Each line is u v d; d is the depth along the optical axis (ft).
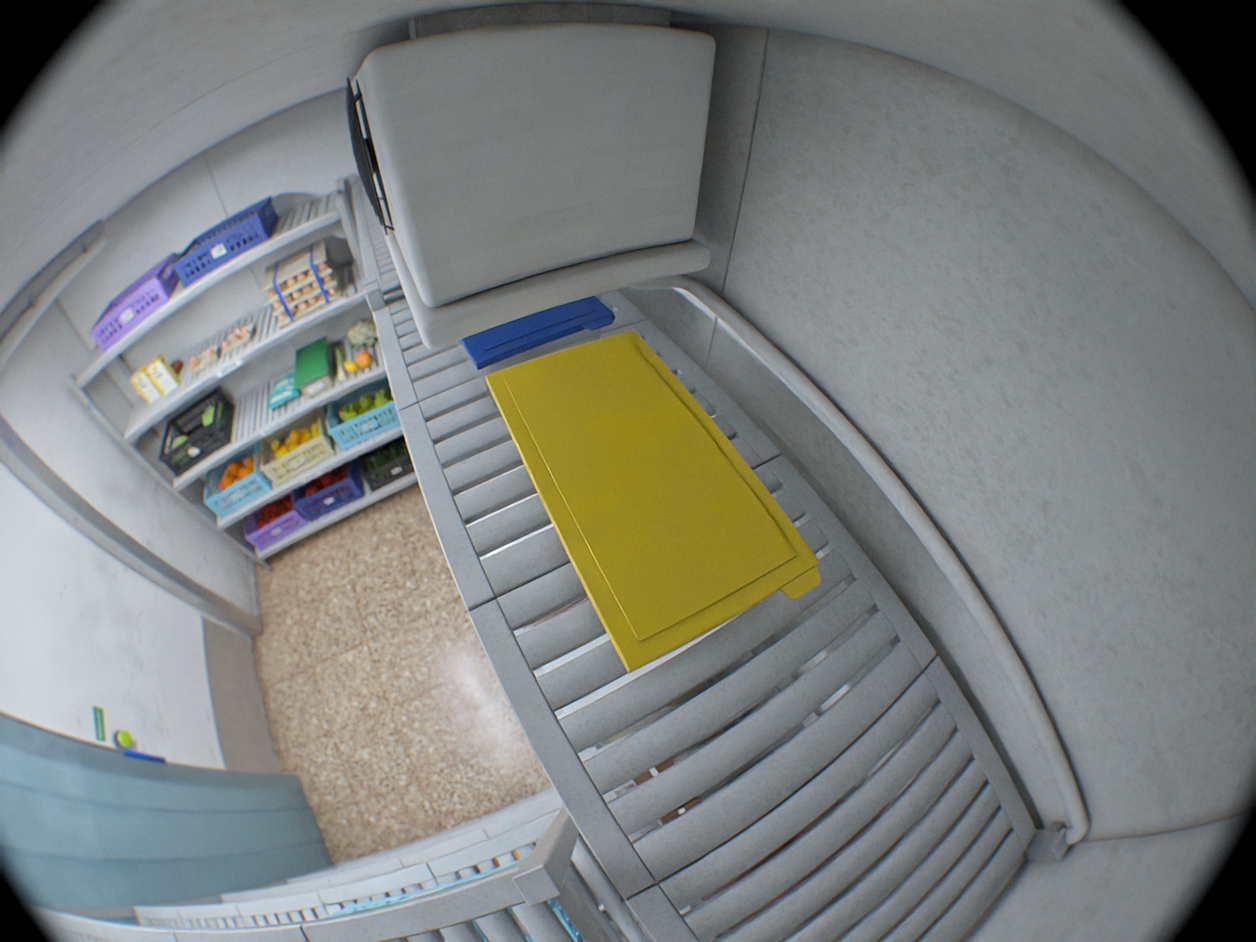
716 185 1.371
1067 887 0.458
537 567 1.433
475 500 1.567
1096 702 0.643
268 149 3.187
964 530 1.080
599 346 1.519
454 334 1.167
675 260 1.352
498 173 0.894
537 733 1.147
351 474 7.243
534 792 5.582
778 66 0.817
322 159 3.798
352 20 0.346
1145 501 0.470
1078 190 0.360
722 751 1.120
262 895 2.058
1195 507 0.322
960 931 0.634
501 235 1.052
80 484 2.705
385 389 7.202
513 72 0.674
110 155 0.248
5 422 1.276
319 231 4.614
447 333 1.151
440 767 5.689
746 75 0.929
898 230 0.868
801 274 1.273
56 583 2.055
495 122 0.771
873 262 1.001
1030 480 0.806
